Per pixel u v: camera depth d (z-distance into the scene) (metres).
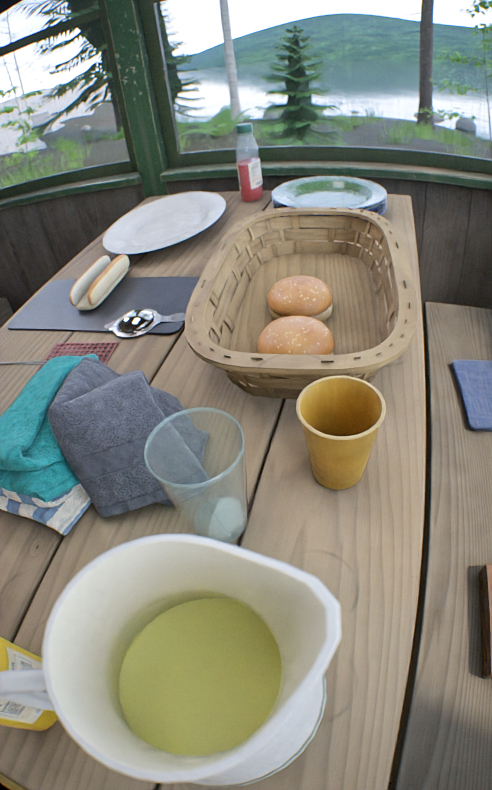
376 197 0.853
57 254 1.576
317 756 0.245
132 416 0.429
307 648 0.160
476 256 1.183
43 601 0.353
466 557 0.627
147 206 1.025
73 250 1.545
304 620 0.170
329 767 0.238
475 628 0.540
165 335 0.637
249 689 0.220
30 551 0.394
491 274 1.208
